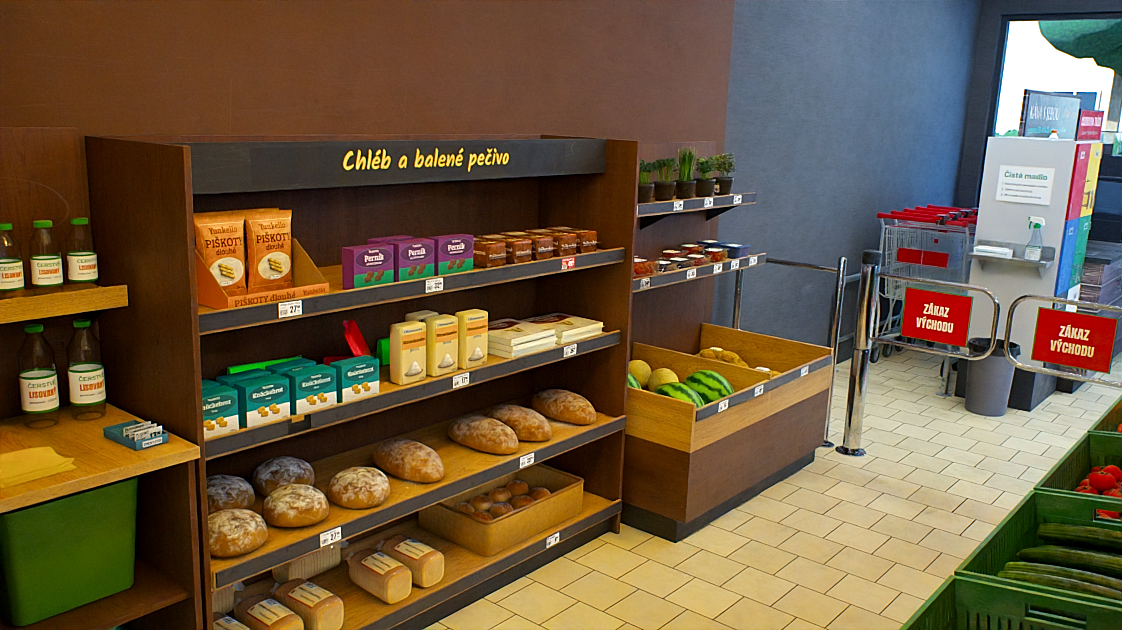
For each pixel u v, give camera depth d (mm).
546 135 3864
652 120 4500
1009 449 5121
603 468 3929
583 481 3771
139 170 2358
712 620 3304
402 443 3195
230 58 2805
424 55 3368
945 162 7751
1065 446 5201
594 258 3548
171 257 2319
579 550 3783
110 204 2481
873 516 4206
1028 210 5619
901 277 4677
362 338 3109
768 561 3750
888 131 6725
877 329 6751
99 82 2530
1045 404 5954
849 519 4165
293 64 2970
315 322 3175
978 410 5686
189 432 2389
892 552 3867
